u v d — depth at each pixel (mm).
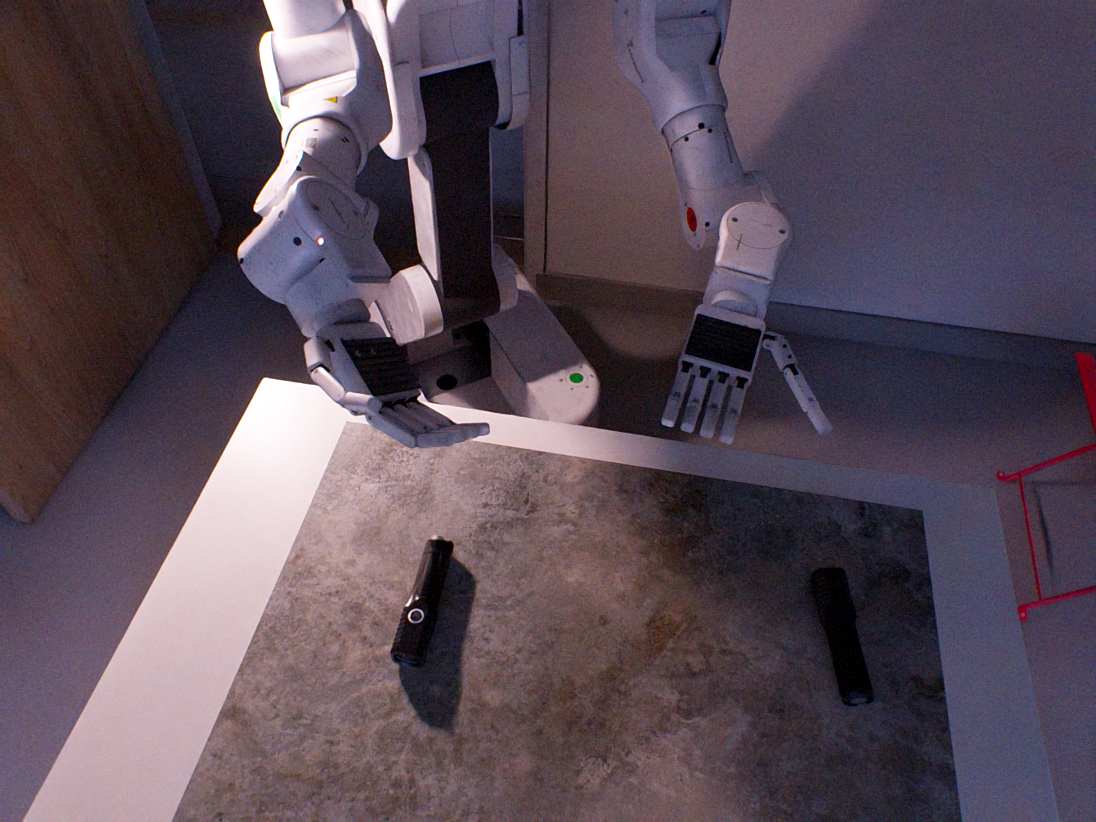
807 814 760
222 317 2422
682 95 1010
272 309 2447
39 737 1667
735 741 799
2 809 1584
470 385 1984
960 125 1897
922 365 2357
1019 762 796
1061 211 2013
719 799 766
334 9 986
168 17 3546
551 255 2386
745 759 789
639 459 1011
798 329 2414
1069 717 1734
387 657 845
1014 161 1939
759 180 1013
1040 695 1762
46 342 1920
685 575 910
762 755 791
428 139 1260
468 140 1304
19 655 1772
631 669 842
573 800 763
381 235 2672
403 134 1208
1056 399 2286
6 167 1734
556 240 2343
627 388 2280
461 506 961
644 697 824
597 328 2425
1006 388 2308
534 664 843
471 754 786
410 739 794
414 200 1448
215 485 975
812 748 797
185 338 2366
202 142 2975
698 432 2188
